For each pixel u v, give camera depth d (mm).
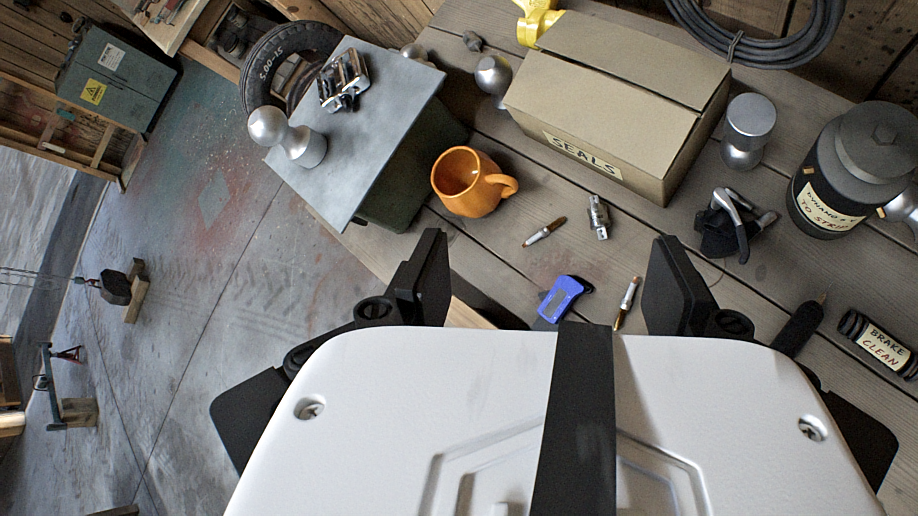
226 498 2027
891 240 421
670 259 122
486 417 61
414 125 597
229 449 79
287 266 2122
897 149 287
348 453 56
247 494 51
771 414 57
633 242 567
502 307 631
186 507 2189
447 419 61
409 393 65
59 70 2949
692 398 61
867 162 299
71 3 2785
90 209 4056
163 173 3132
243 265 2302
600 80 504
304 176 633
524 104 562
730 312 101
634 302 550
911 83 392
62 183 5137
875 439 70
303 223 2132
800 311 433
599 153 521
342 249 1968
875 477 63
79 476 3050
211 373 2264
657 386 64
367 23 1735
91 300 3499
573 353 70
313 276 2019
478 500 50
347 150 601
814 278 454
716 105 479
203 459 2174
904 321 393
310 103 669
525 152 668
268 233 2252
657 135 467
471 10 788
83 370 3340
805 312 427
